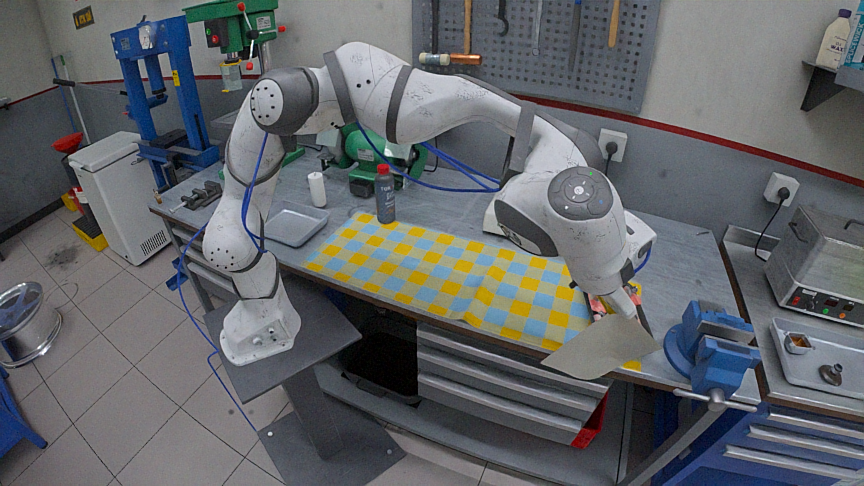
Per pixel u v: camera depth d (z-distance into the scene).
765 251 1.010
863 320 0.662
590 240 0.376
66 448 1.170
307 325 0.942
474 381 0.960
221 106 1.813
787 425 0.642
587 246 0.384
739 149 0.926
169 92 1.958
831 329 0.702
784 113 0.805
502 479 1.257
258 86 0.496
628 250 0.434
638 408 1.459
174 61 1.304
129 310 1.942
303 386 1.040
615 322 0.634
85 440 1.226
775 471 0.729
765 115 0.838
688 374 0.637
